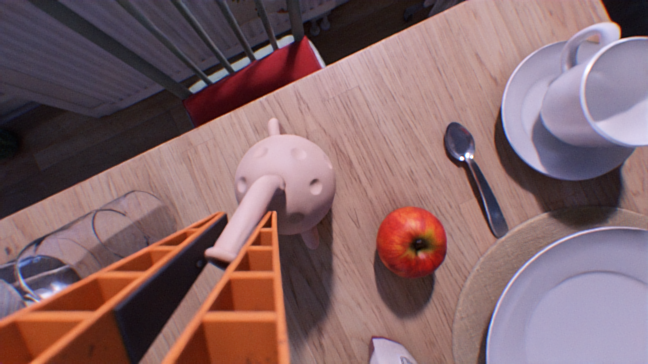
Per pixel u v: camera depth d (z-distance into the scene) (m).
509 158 0.264
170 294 0.075
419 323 0.267
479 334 0.262
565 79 0.214
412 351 0.267
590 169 0.245
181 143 0.274
